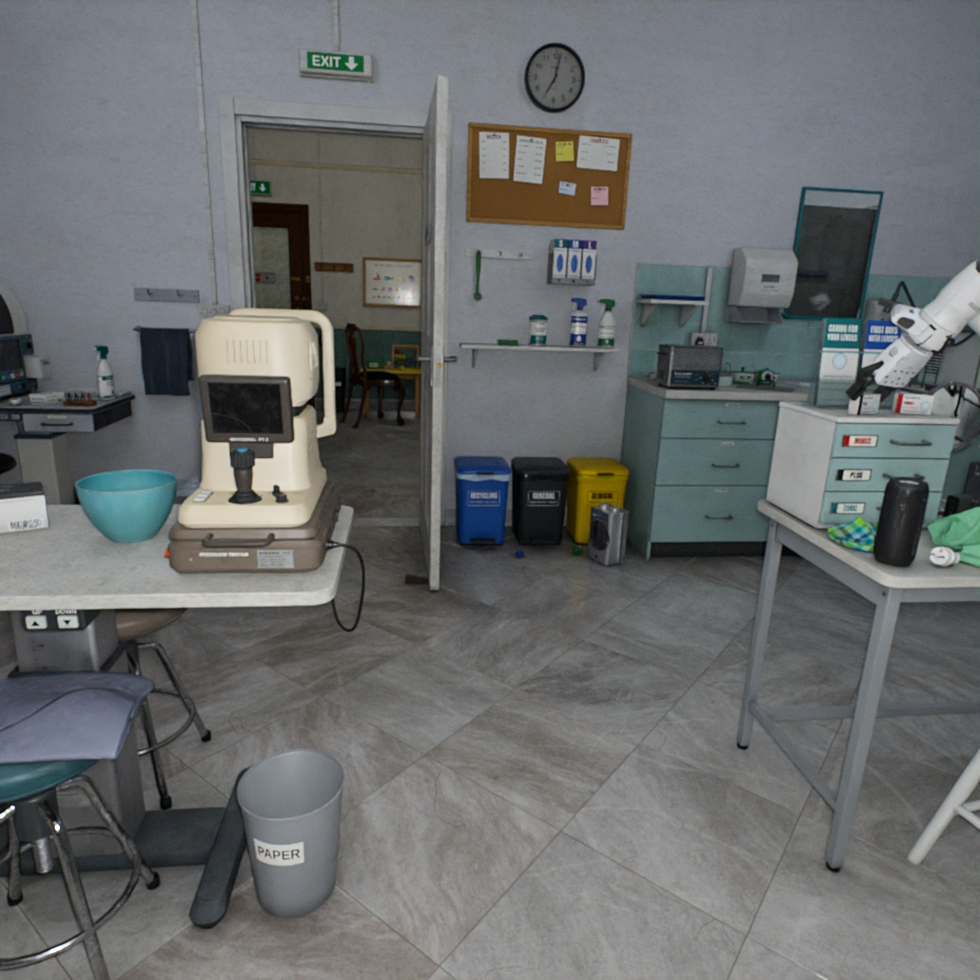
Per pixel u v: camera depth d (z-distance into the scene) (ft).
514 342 11.645
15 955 4.309
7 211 10.591
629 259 11.898
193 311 11.297
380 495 14.628
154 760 5.533
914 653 8.622
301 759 4.998
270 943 4.452
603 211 11.595
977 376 11.571
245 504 3.886
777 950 4.538
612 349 11.724
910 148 11.946
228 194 10.840
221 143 10.636
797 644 8.742
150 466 11.898
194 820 5.234
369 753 6.342
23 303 10.967
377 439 20.387
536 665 7.996
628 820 5.636
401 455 18.424
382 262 24.353
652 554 11.605
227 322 3.998
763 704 7.376
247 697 7.146
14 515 4.578
